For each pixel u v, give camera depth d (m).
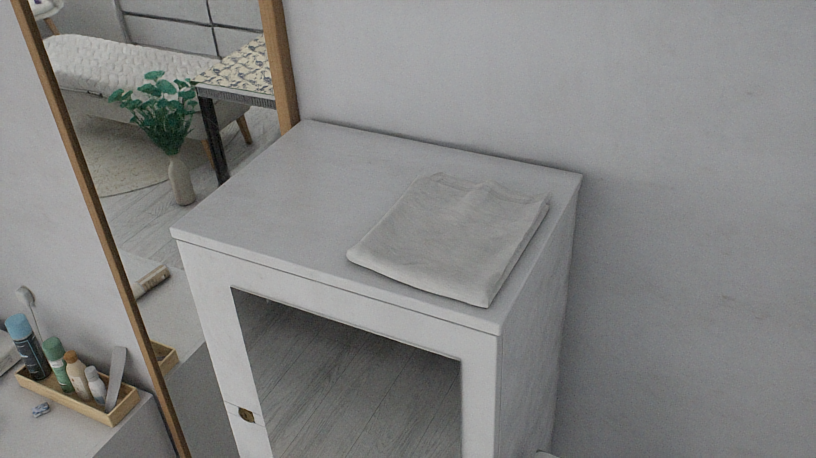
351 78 1.028
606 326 1.062
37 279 1.835
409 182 0.928
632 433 1.159
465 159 0.966
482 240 0.802
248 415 1.044
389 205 0.888
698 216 0.898
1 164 1.604
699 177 0.869
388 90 1.009
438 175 0.920
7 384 1.917
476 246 0.794
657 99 0.840
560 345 1.085
